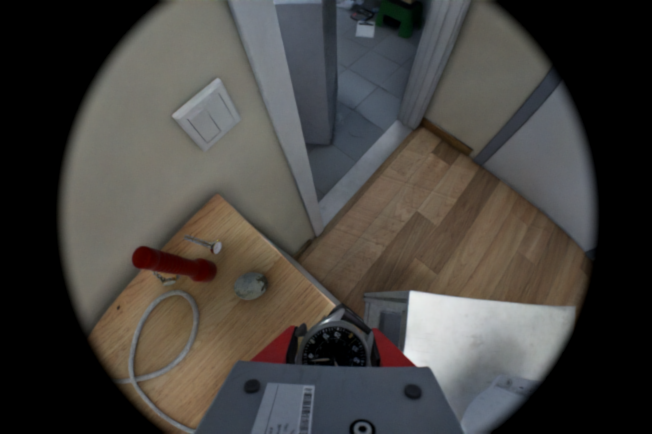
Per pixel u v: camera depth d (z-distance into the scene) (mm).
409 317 425
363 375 90
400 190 1416
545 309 411
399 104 1625
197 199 429
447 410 70
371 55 1799
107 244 321
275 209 717
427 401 75
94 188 258
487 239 1296
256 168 512
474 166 1446
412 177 1439
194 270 337
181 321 367
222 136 382
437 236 1317
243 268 391
